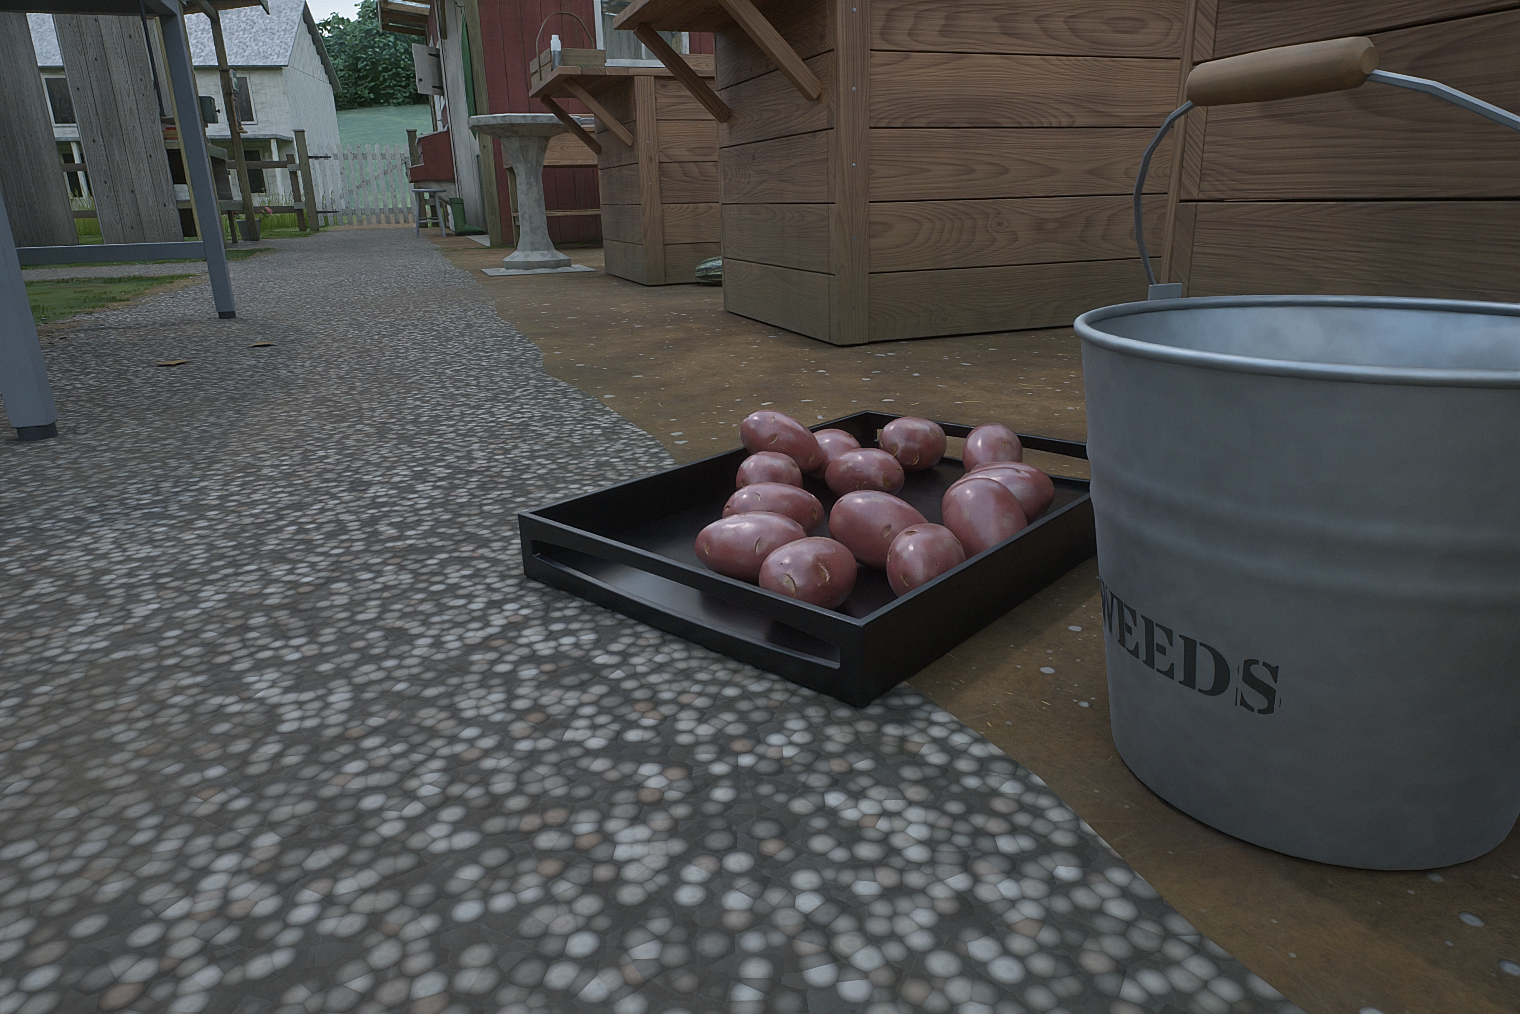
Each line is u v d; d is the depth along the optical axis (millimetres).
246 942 423
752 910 435
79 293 3948
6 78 8487
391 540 928
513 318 2689
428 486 1103
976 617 694
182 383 1806
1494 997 379
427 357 2038
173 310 3148
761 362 1871
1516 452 353
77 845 491
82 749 580
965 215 2052
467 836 491
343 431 1385
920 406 1450
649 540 872
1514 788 435
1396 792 425
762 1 2119
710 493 975
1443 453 359
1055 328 2223
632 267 3725
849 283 1983
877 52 1889
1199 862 458
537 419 1429
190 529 975
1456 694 400
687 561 820
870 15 1864
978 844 474
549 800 518
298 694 638
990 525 753
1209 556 424
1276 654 420
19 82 8783
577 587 777
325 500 1060
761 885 450
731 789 524
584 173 7254
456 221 9663
